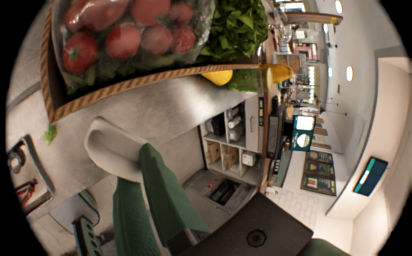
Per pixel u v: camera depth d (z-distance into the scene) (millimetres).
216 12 100
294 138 1107
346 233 626
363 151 661
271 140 1090
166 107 350
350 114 1911
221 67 136
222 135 1674
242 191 1333
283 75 687
